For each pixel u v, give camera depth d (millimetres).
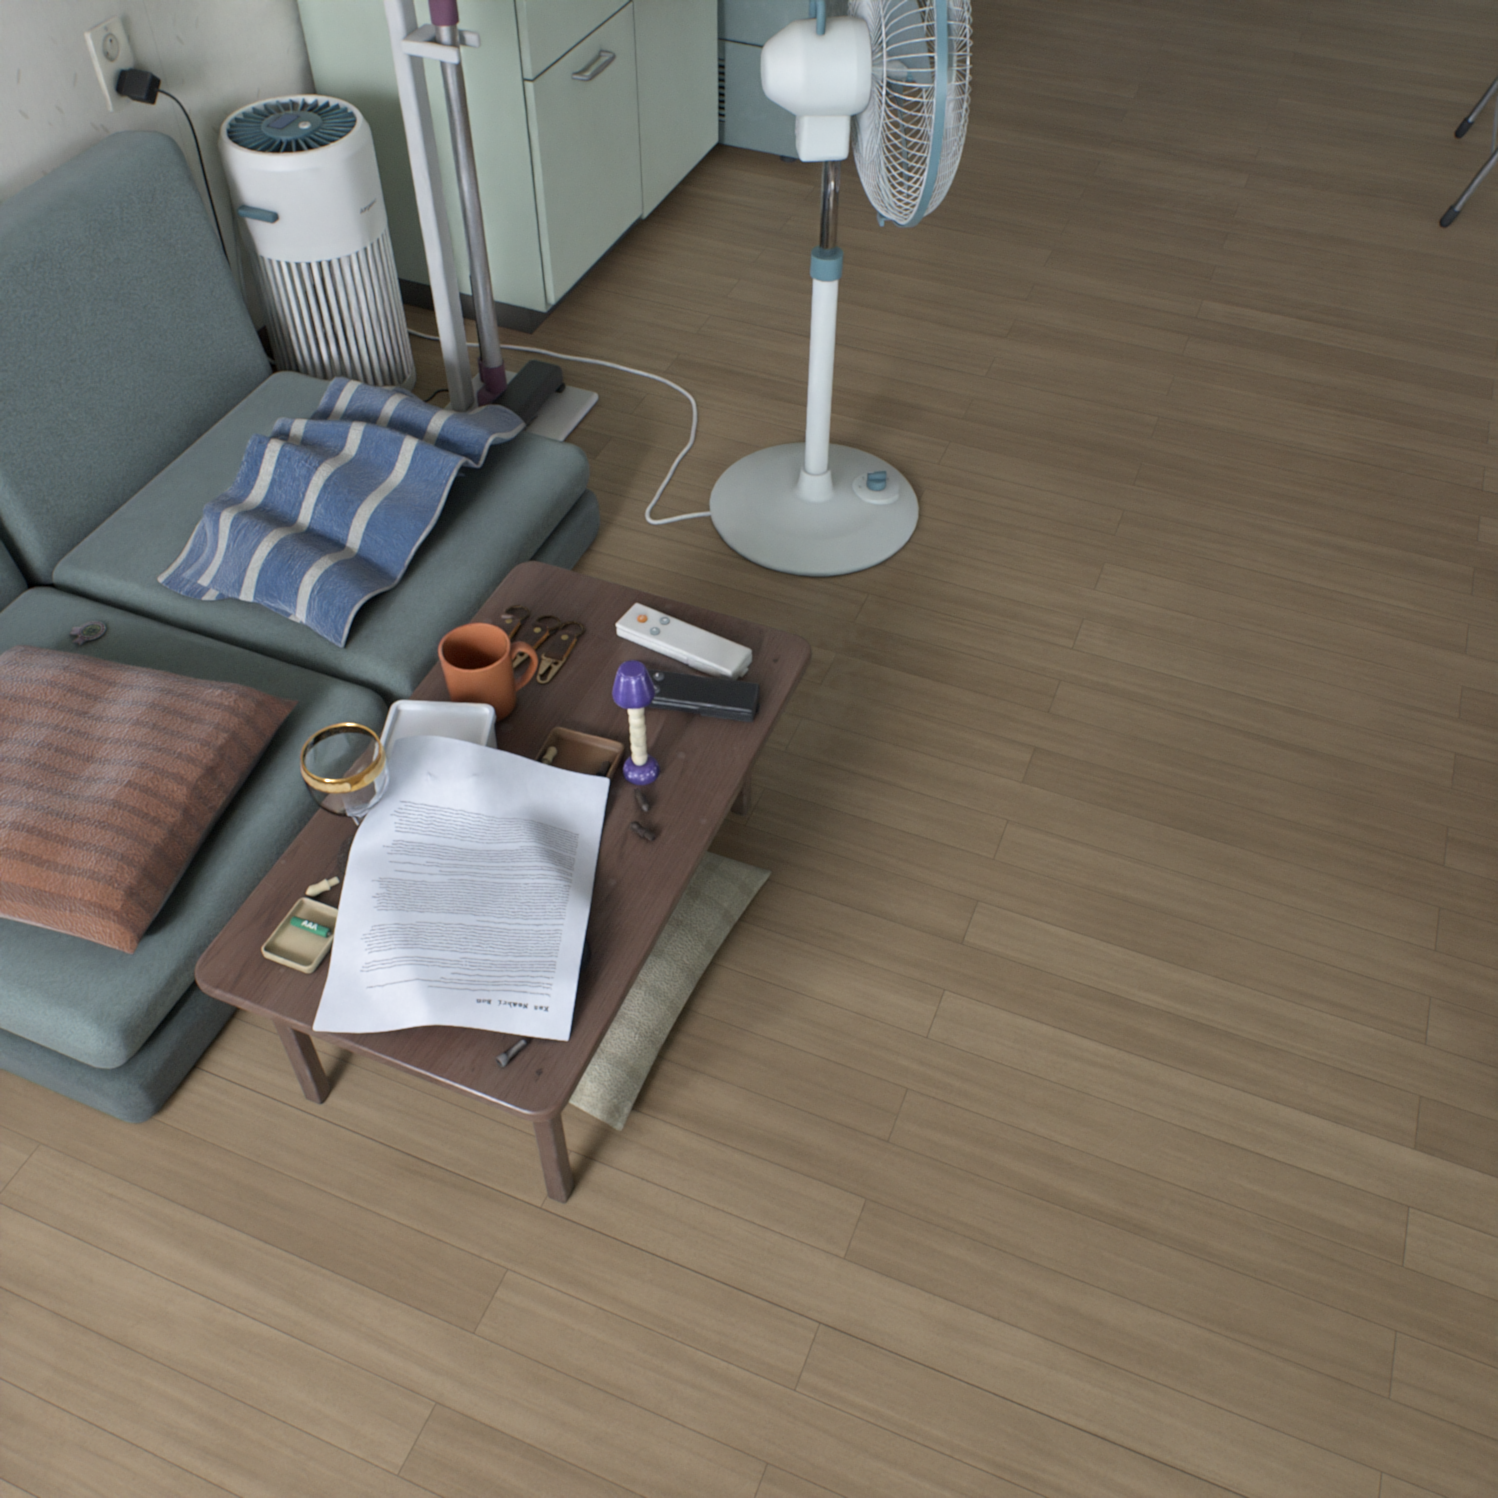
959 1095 1710
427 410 2148
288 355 2546
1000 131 3463
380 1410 1462
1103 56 3769
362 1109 1690
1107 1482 1422
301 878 1544
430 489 2057
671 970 1758
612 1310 1533
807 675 2190
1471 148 3425
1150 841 1976
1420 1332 1525
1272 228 3151
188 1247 1575
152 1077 1634
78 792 1639
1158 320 2889
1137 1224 1603
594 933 1499
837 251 2116
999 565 2370
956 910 1894
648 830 1583
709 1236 1589
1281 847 1971
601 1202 1615
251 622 1983
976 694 2166
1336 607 2307
